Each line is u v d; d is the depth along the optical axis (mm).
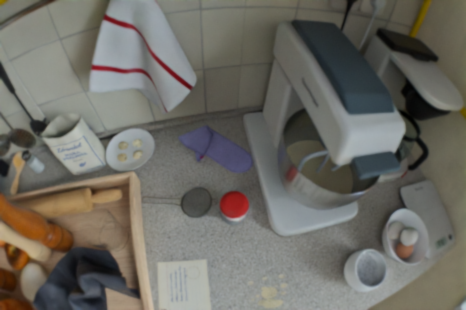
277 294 406
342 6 417
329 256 450
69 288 362
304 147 499
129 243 439
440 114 348
